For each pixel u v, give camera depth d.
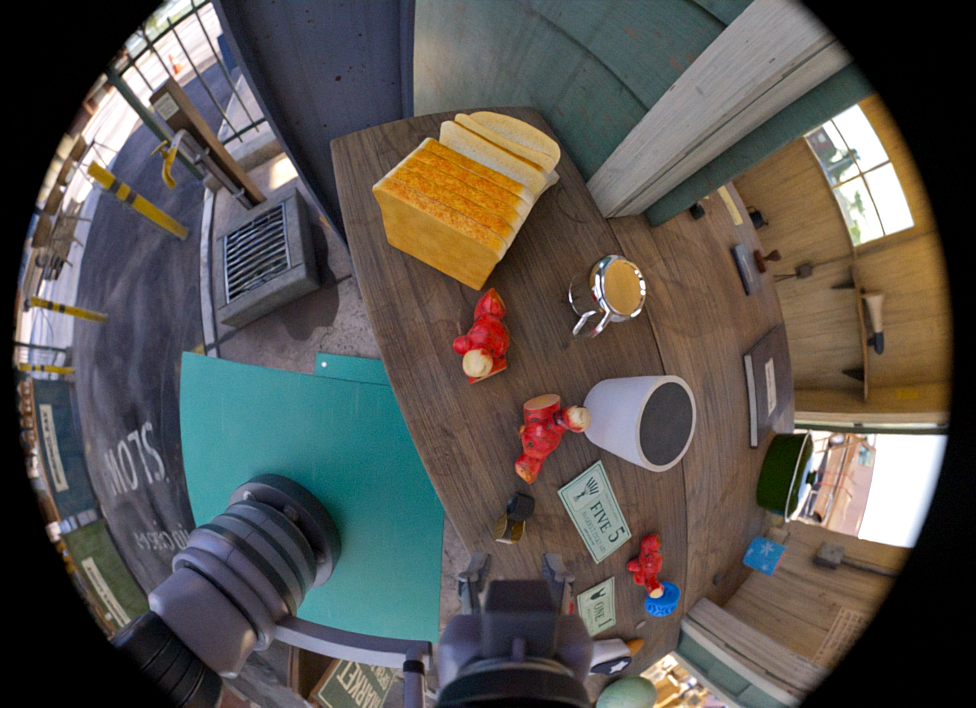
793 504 0.262
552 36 0.207
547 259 0.306
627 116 0.213
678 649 0.319
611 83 0.199
